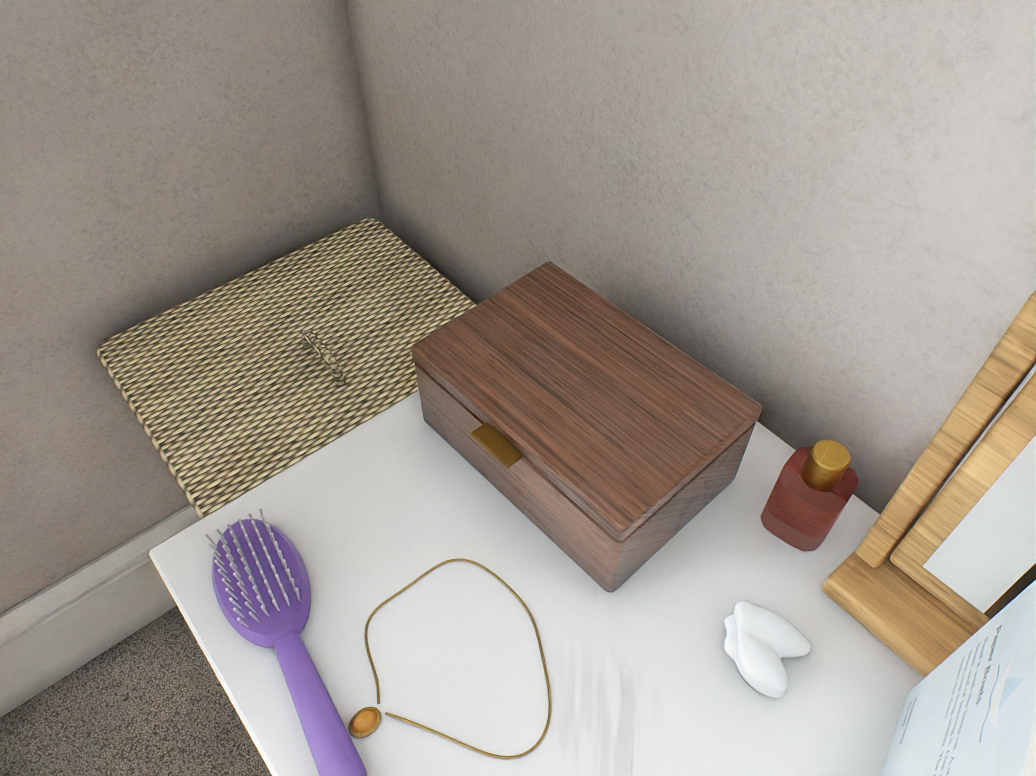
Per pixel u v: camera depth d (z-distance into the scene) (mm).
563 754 473
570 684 501
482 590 545
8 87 732
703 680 502
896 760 445
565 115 685
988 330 468
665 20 545
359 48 931
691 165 595
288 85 916
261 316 952
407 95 895
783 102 502
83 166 819
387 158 1024
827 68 466
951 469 439
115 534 1168
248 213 985
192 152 888
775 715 487
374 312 955
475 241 943
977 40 394
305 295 977
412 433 638
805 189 522
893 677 502
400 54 861
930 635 502
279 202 1006
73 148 802
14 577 1090
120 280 925
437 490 601
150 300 968
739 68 516
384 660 512
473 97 788
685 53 545
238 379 884
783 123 510
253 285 990
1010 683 337
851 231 510
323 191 1041
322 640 522
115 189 856
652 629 525
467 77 778
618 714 488
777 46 485
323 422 841
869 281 518
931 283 483
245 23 840
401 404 659
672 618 530
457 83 798
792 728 482
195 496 779
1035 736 292
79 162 814
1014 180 413
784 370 626
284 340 924
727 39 512
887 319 522
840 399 593
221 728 1197
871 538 518
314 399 863
